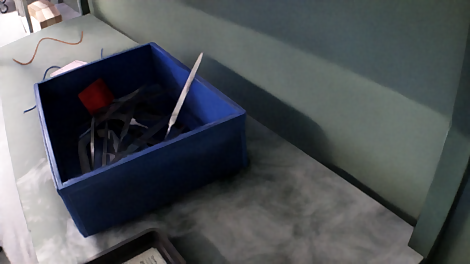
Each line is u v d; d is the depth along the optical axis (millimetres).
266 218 558
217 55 870
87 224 520
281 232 532
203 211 580
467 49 304
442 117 435
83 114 834
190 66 1016
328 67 587
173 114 714
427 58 422
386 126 530
